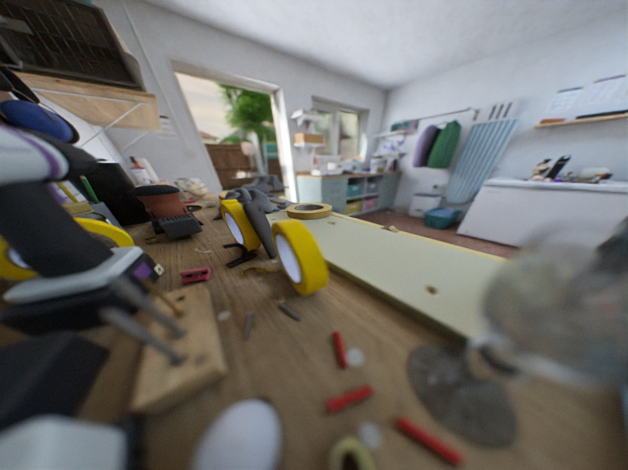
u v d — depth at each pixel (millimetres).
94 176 380
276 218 458
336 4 1178
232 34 1428
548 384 120
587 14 1296
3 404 85
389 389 119
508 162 1997
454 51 1700
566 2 1195
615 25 1304
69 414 104
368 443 96
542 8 1238
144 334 95
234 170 5155
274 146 5191
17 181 134
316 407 111
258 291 214
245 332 161
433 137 2213
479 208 1863
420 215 2740
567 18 1329
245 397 116
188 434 100
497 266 231
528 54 1621
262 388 121
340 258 257
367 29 1402
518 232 1711
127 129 1339
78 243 165
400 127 2547
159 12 1183
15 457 60
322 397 115
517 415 106
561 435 98
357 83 2287
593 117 1431
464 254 262
